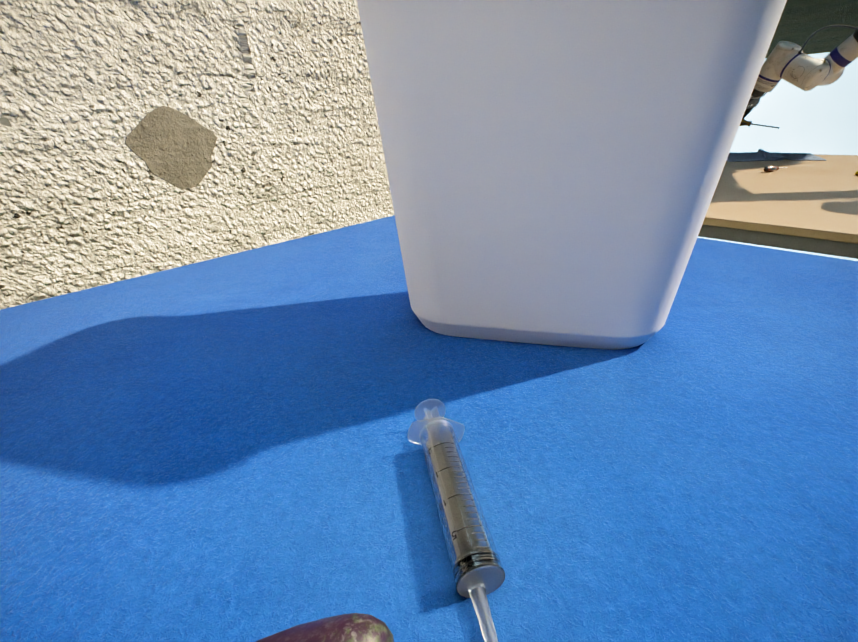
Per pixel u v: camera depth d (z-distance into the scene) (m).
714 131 0.248
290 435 0.266
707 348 0.339
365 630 0.119
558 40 0.237
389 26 0.258
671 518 0.201
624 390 0.293
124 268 0.909
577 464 0.234
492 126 0.269
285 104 1.056
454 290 0.342
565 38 0.236
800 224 1.005
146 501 0.223
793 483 0.217
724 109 0.242
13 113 0.726
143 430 0.276
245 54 0.957
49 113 0.758
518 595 0.172
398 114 0.285
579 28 0.232
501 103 0.261
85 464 0.250
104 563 0.192
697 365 0.318
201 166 0.961
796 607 0.164
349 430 0.268
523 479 0.226
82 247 0.849
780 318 0.380
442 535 0.198
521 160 0.276
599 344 0.340
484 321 0.351
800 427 0.253
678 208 0.272
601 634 0.158
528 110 0.259
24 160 0.753
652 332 0.331
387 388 0.307
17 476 0.244
